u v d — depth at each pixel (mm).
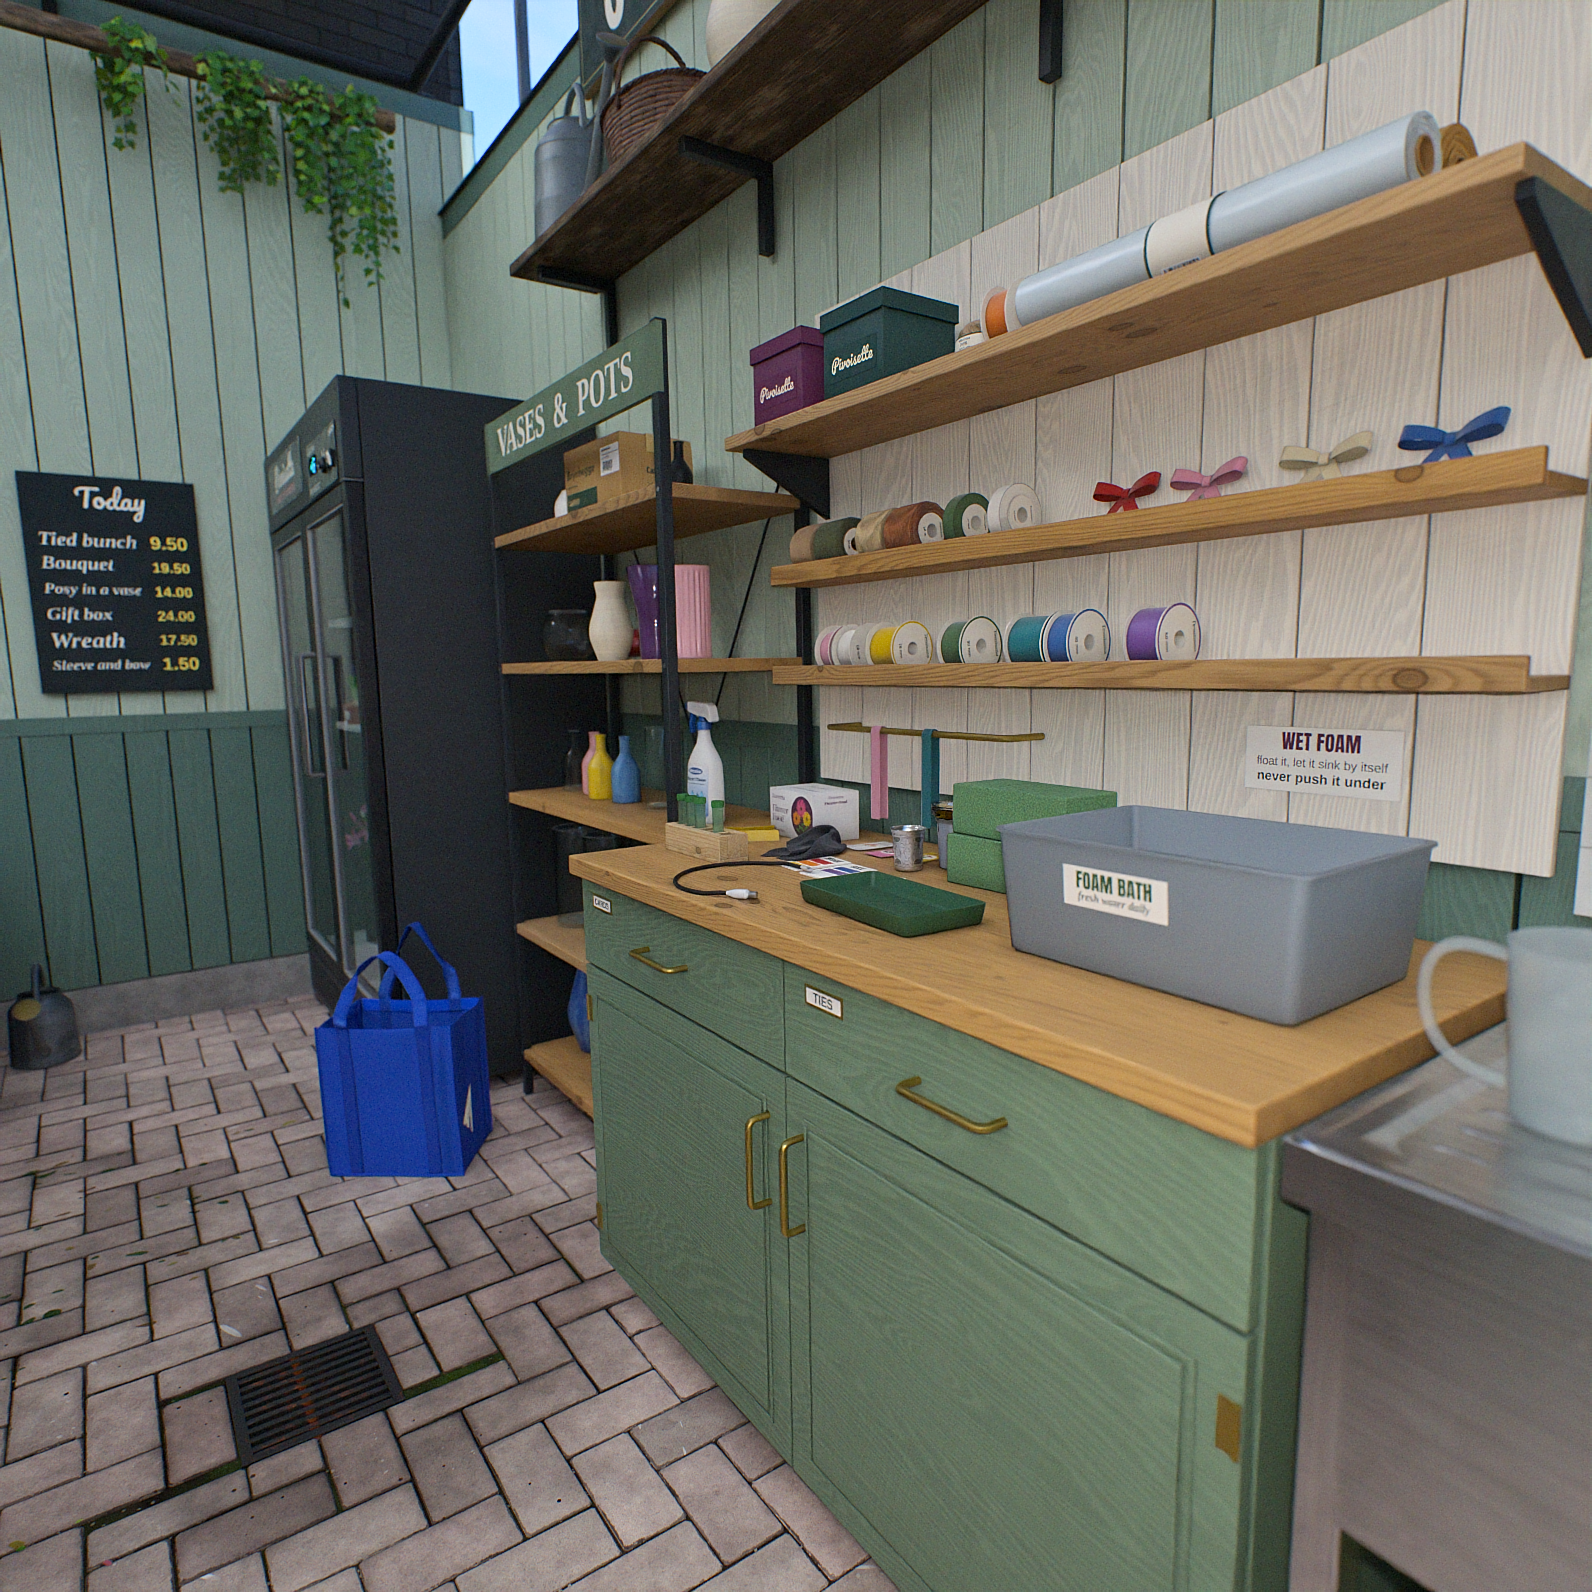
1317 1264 736
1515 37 1044
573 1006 2861
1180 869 991
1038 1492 1026
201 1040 3433
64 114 3218
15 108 3148
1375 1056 876
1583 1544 599
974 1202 1069
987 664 1577
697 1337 1653
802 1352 1387
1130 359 1400
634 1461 1581
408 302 3865
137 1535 1461
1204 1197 836
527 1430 1650
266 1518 1486
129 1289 2047
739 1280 1509
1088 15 1478
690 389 2505
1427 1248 650
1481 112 1075
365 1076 2452
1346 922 952
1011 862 1173
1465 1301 640
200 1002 3710
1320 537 1256
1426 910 1217
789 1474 1551
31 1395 1749
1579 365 1027
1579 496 1037
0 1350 1867
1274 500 1177
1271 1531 869
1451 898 1193
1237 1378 826
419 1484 1544
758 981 1388
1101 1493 955
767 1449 1601
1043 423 1592
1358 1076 861
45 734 3359
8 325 3195
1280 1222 819
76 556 3342
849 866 1697
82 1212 2344
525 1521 1473
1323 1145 707
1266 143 1264
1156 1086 839
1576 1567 603
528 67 3301
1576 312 976
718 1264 1560
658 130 2002
